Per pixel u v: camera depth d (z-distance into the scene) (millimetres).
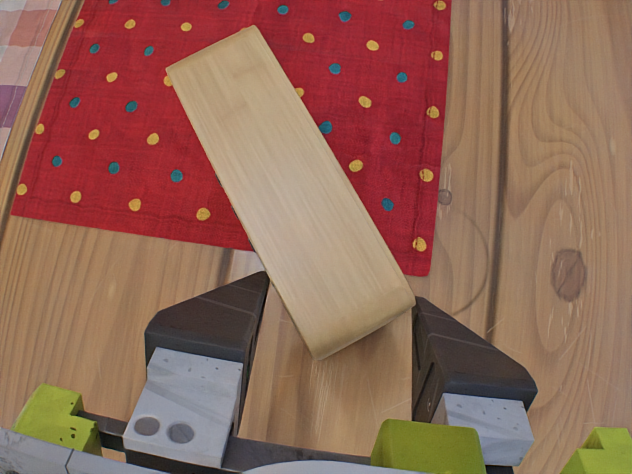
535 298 267
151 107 294
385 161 285
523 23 307
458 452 107
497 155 286
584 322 264
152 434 110
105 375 261
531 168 284
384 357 262
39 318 268
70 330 267
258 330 167
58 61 306
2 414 255
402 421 113
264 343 264
